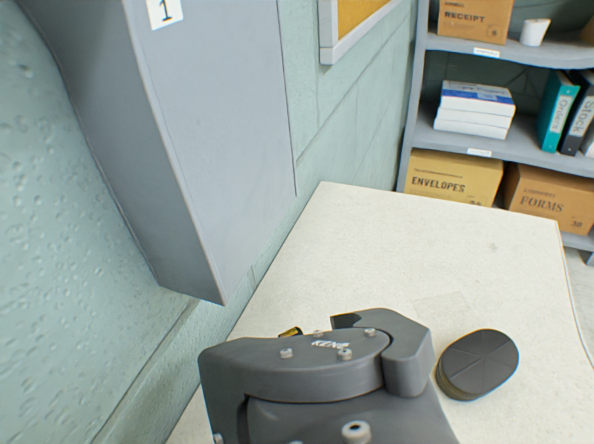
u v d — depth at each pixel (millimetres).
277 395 105
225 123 150
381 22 657
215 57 135
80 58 106
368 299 309
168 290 205
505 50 1072
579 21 1271
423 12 1086
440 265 334
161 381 213
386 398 96
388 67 835
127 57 99
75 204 136
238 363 119
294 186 247
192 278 174
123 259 167
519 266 325
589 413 219
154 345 201
